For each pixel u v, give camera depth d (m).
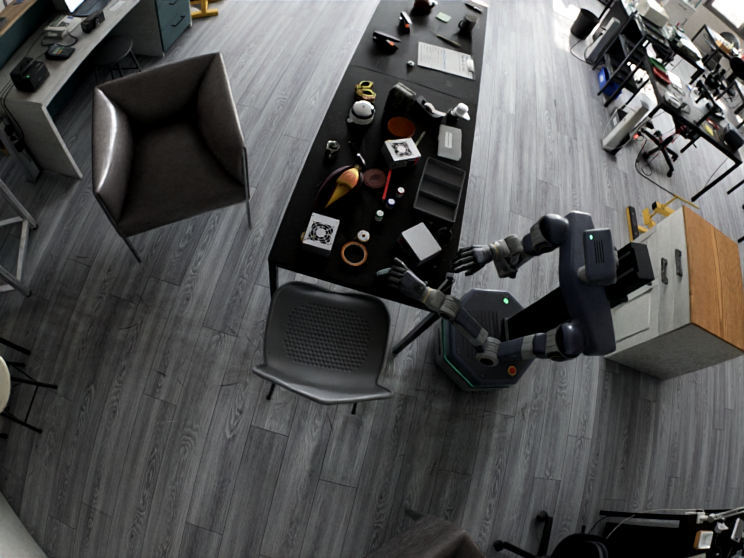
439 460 2.110
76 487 1.655
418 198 1.736
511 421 2.257
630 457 2.313
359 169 1.661
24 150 1.932
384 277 1.589
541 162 2.985
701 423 2.517
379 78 1.953
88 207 2.183
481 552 1.311
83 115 2.388
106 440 1.790
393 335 2.300
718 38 3.898
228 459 1.909
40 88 1.583
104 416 1.830
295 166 2.546
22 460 1.609
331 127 1.785
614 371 2.502
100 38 1.833
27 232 1.925
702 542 1.409
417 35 2.148
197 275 2.195
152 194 1.801
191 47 2.765
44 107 1.610
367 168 1.743
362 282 1.565
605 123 3.389
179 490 1.797
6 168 2.130
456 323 1.519
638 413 2.434
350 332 1.772
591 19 3.788
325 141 1.752
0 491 1.493
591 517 2.130
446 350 2.122
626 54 3.046
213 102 1.773
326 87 2.827
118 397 1.883
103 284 2.059
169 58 2.691
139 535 1.658
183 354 2.039
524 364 2.117
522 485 2.137
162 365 1.995
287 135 2.617
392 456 2.075
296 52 2.912
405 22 2.153
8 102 1.554
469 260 1.494
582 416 2.349
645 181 3.237
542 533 1.980
